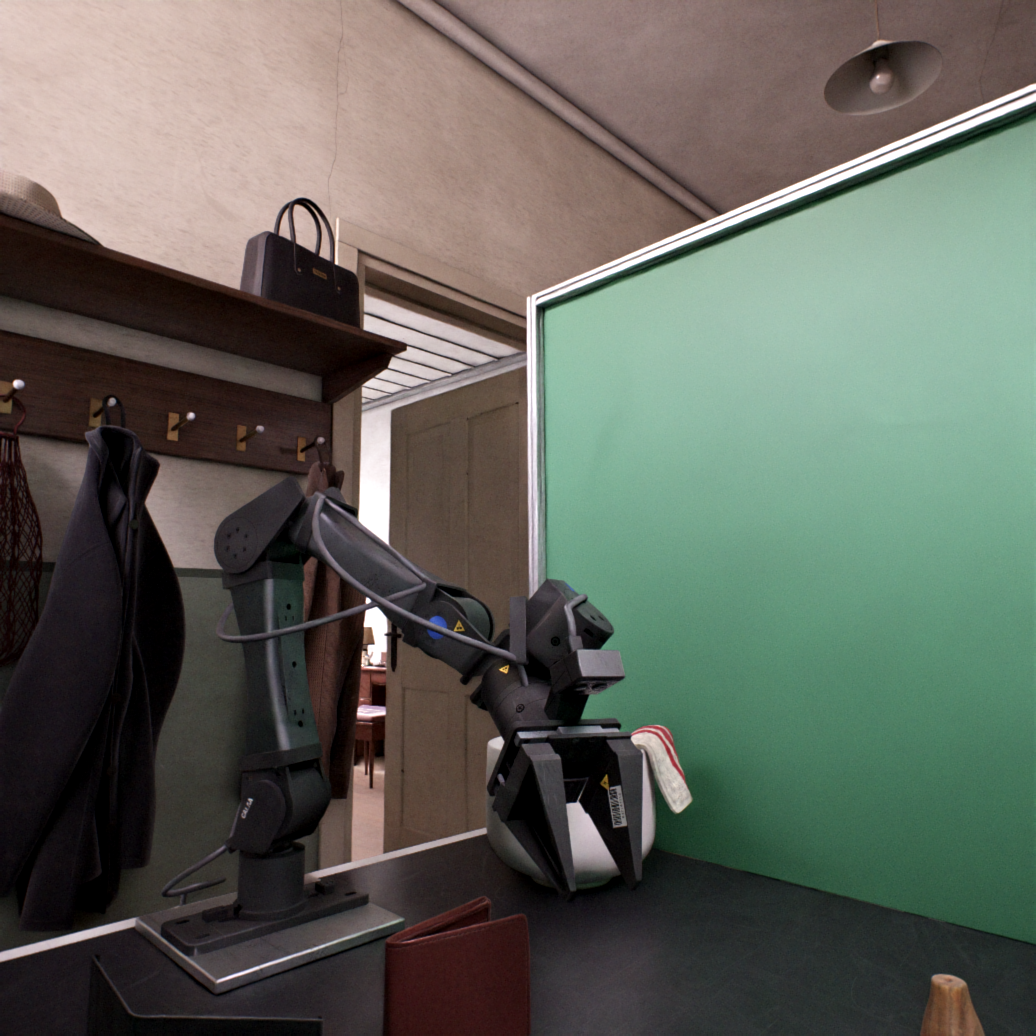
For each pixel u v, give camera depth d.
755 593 0.967
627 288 1.161
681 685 1.032
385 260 2.151
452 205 2.377
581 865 0.836
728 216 1.022
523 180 2.640
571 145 2.864
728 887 0.888
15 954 0.726
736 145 3.078
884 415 0.873
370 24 2.205
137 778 1.397
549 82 2.710
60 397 1.507
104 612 1.345
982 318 0.810
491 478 3.024
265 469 1.833
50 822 1.309
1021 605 0.762
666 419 1.088
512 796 0.584
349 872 0.946
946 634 0.807
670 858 0.995
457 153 2.415
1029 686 0.751
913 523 0.841
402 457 3.456
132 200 1.665
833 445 0.912
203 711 1.671
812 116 2.901
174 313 1.556
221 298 1.484
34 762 1.300
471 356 5.513
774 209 0.978
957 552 0.807
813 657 0.907
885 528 0.861
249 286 1.653
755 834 0.938
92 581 1.354
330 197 2.046
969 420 0.810
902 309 0.869
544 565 1.228
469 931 0.555
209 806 1.661
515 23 2.440
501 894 0.869
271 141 1.931
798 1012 0.607
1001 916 0.750
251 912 0.742
